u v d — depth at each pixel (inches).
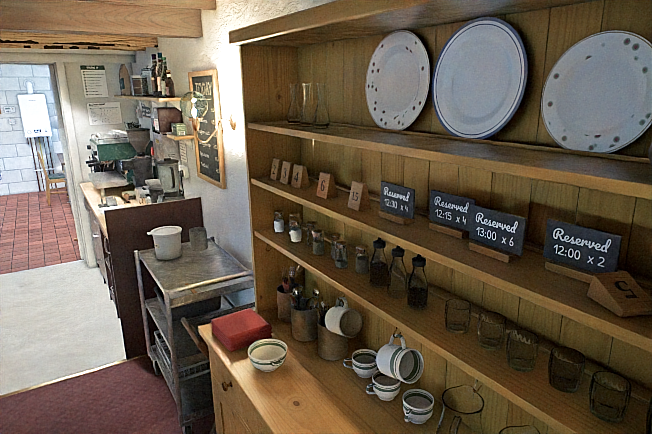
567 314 29.01
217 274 98.91
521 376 35.56
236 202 104.75
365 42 55.51
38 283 176.61
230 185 106.40
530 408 32.55
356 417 51.94
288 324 72.29
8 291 170.05
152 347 118.15
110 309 155.07
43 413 106.00
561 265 33.56
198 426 101.23
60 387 115.10
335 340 61.75
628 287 28.59
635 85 31.12
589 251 32.25
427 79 46.41
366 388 53.85
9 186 324.70
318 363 62.08
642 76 30.56
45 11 90.13
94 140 163.77
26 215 271.52
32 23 89.47
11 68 310.69
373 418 51.74
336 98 62.62
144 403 108.82
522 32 38.04
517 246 35.54
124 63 180.99
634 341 25.80
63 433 99.77
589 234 32.05
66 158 188.31
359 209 51.06
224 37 95.34
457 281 48.70
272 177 69.20
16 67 311.99
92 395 111.93
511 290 32.36
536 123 38.23
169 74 120.89
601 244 31.50
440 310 46.03
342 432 49.73
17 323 146.79
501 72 39.75
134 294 123.73
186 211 126.21
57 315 151.54
